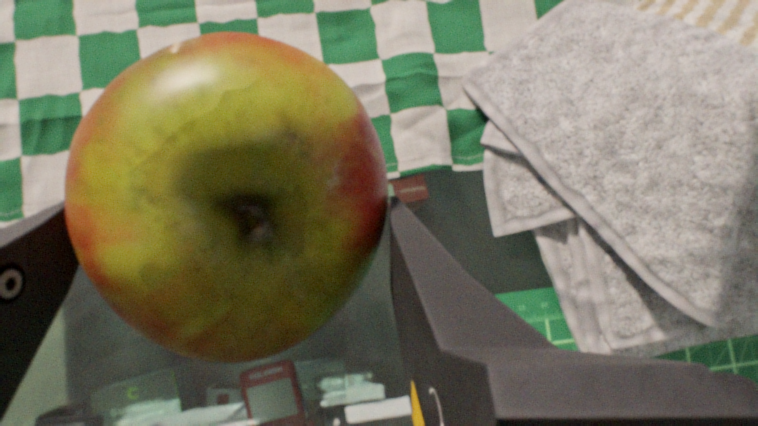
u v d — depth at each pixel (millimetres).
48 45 290
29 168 281
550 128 278
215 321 106
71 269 122
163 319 103
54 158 282
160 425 594
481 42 308
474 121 301
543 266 863
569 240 281
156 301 101
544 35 299
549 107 283
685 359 289
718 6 281
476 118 301
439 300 84
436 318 80
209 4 299
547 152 275
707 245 232
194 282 101
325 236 110
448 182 872
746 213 254
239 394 578
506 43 309
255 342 112
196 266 100
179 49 108
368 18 305
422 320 84
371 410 813
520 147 280
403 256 98
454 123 298
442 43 306
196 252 100
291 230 110
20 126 283
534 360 56
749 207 252
